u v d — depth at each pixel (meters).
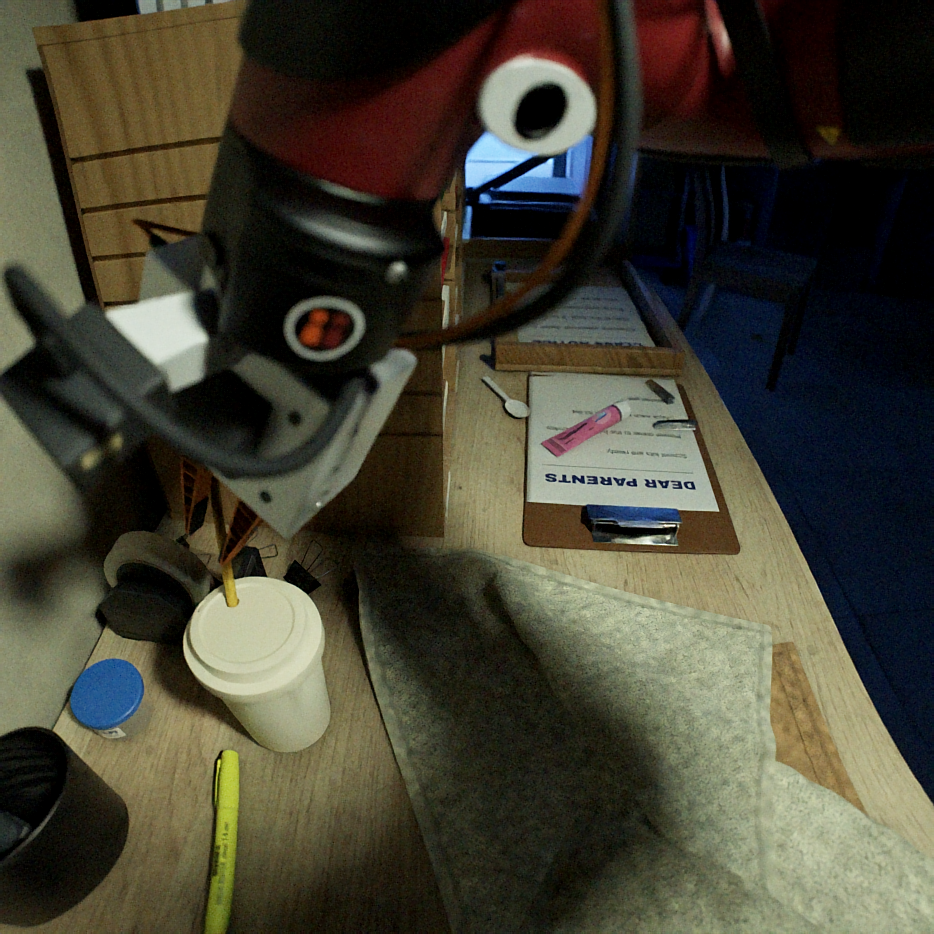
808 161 0.189
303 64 0.138
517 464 0.680
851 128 0.161
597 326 0.951
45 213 0.405
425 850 0.330
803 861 0.301
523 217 1.348
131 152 0.383
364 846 0.332
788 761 0.362
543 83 0.158
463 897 0.300
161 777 0.360
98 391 0.150
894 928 0.278
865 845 0.302
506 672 0.445
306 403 0.215
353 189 0.167
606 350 0.825
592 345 0.834
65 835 0.267
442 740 0.400
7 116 0.350
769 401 2.135
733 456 0.686
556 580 0.531
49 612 0.418
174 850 0.319
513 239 1.228
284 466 0.158
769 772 0.343
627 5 0.114
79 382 0.149
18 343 0.388
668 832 0.316
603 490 0.636
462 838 0.334
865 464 1.794
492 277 1.103
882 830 0.307
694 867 0.291
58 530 0.440
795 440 1.921
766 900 0.272
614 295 1.061
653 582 0.530
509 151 6.591
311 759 0.386
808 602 0.493
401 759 0.386
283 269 0.156
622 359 0.832
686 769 0.356
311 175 0.163
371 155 0.160
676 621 0.485
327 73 0.138
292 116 0.151
